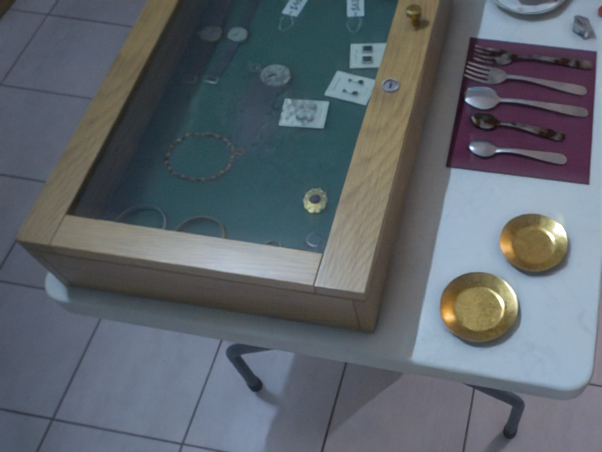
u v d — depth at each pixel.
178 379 1.547
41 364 1.561
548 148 0.935
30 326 1.606
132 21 2.103
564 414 1.517
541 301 0.824
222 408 1.515
